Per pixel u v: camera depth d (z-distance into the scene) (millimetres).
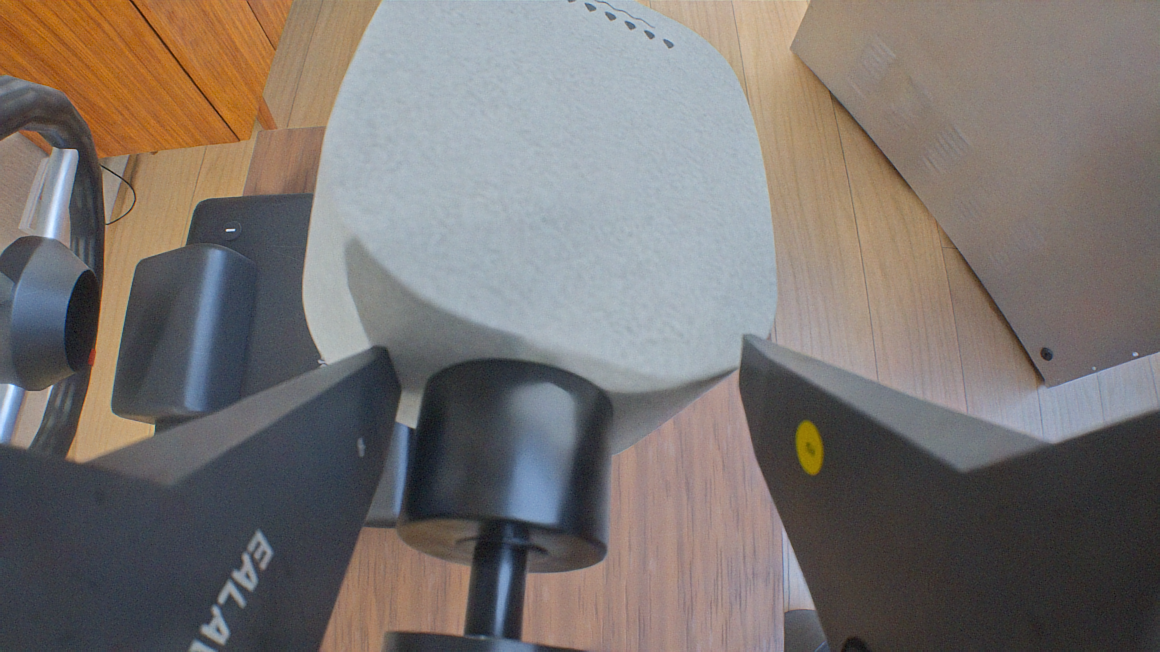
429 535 89
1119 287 775
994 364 1058
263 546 62
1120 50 606
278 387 77
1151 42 572
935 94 948
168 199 1120
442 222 94
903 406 66
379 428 93
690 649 355
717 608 362
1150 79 592
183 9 687
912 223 1138
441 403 93
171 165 1143
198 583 51
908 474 57
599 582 366
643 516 378
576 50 137
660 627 359
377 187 92
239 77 870
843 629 69
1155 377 1057
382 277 86
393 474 310
